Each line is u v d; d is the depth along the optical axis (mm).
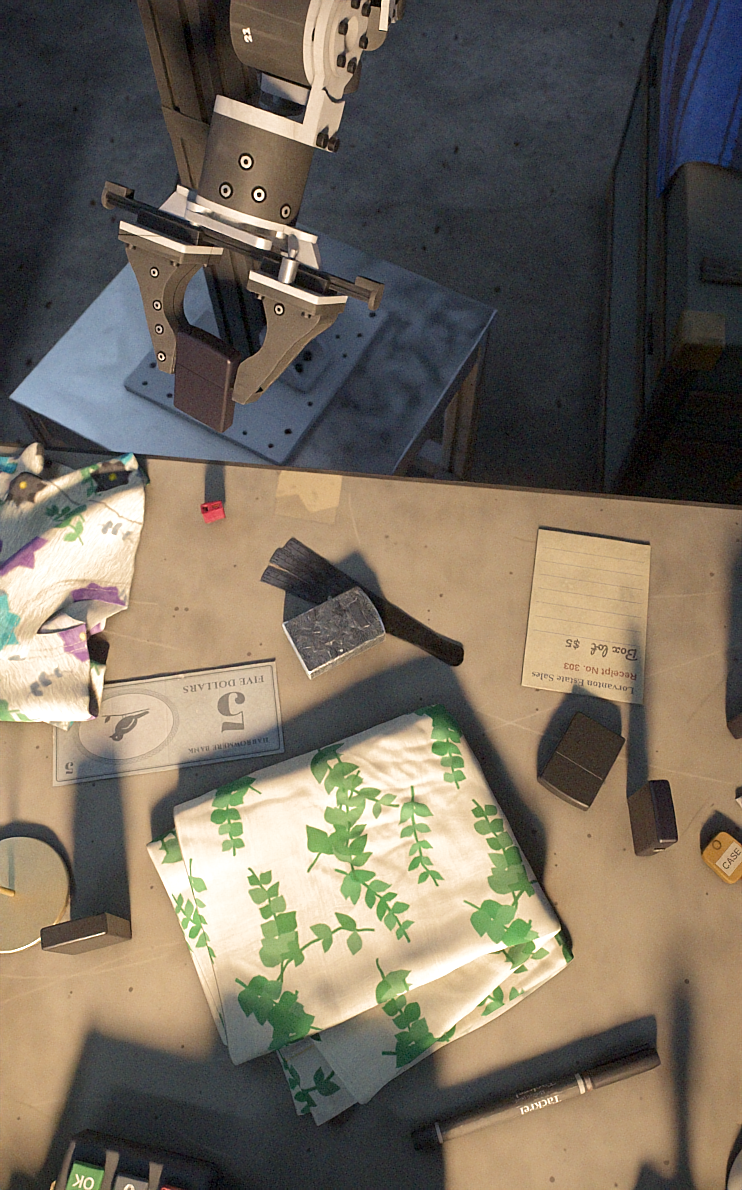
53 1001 545
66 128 1911
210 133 472
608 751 598
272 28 439
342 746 589
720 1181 509
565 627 646
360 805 574
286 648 640
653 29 1510
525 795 598
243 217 474
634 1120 521
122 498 665
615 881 576
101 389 1058
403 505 688
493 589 660
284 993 532
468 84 1975
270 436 1020
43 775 601
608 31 2051
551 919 535
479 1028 540
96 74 1981
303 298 481
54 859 574
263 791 577
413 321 1102
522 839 586
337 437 1032
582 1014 544
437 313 1108
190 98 748
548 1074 531
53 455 705
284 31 438
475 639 643
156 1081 528
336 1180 508
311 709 621
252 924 548
